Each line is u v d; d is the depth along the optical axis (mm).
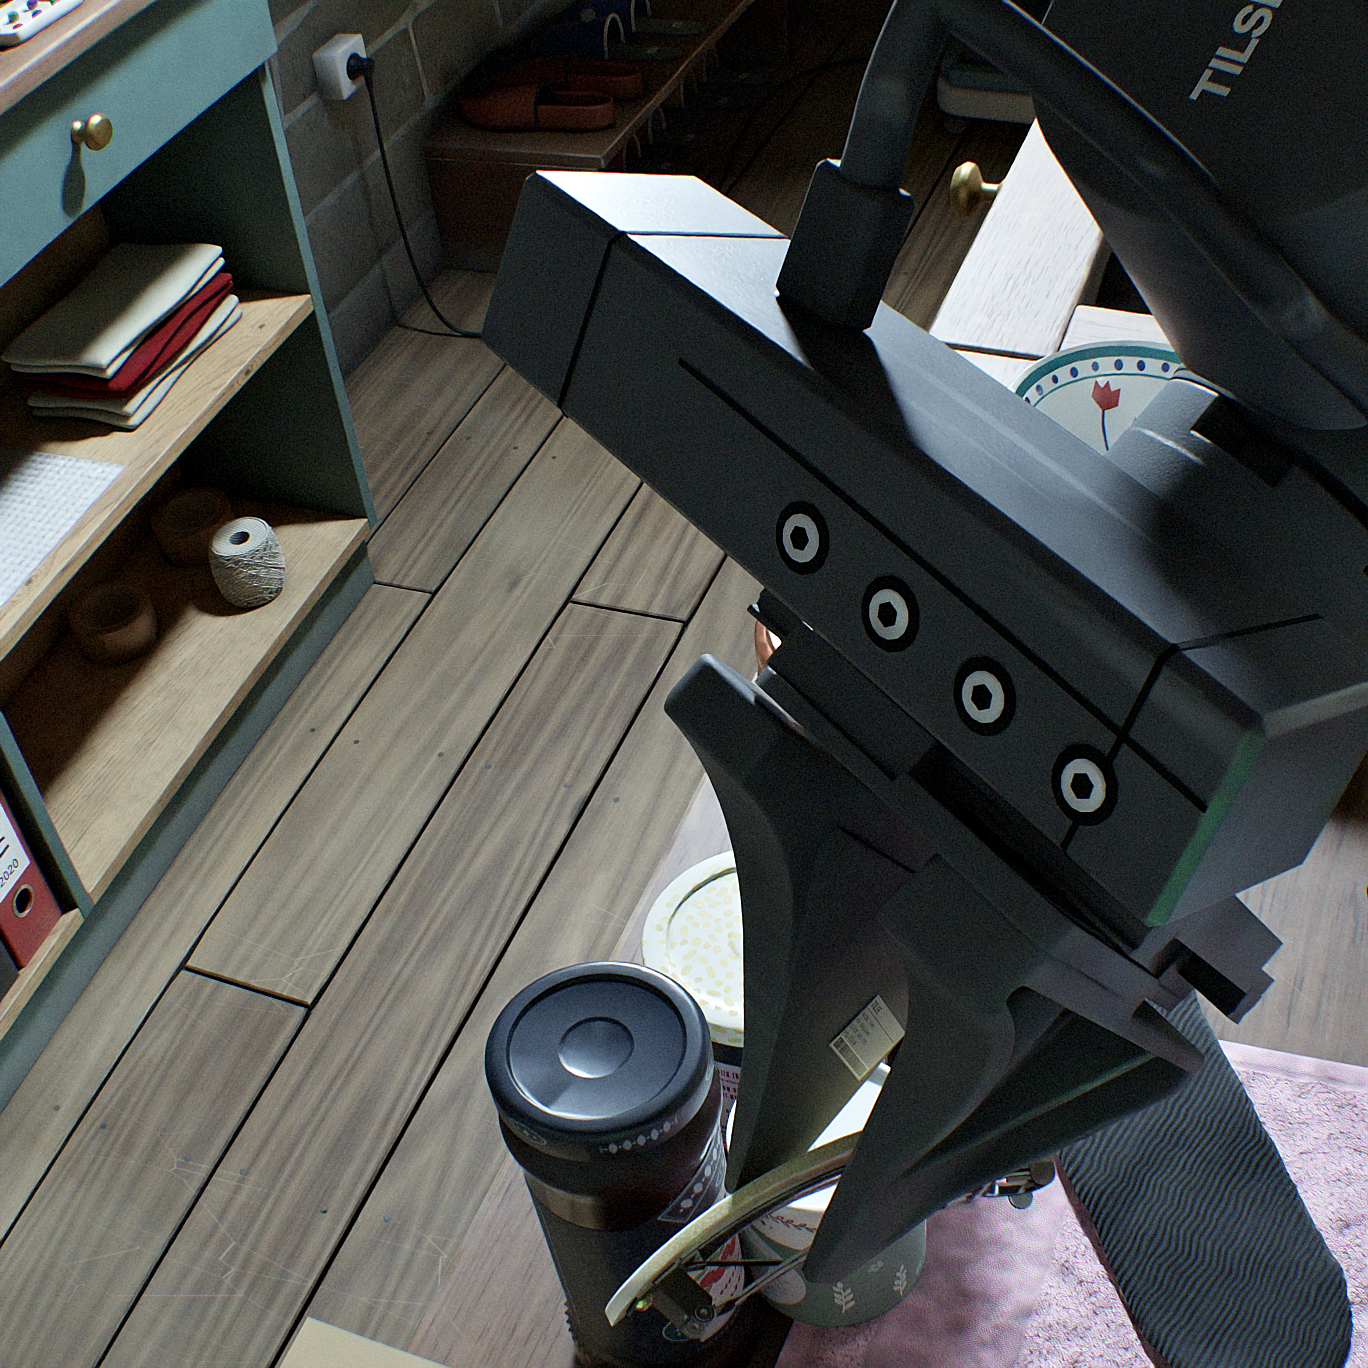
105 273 1929
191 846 1991
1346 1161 549
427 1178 1653
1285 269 202
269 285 2018
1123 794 178
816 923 297
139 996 1841
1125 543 189
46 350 1822
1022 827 246
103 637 2042
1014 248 974
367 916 1900
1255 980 298
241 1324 1549
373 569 2312
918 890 243
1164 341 897
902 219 209
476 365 2631
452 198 2746
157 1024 1812
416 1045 1768
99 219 2030
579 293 229
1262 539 260
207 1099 1738
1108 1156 557
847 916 303
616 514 2341
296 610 2110
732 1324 510
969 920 239
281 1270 1589
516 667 2151
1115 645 176
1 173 1464
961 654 191
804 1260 334
